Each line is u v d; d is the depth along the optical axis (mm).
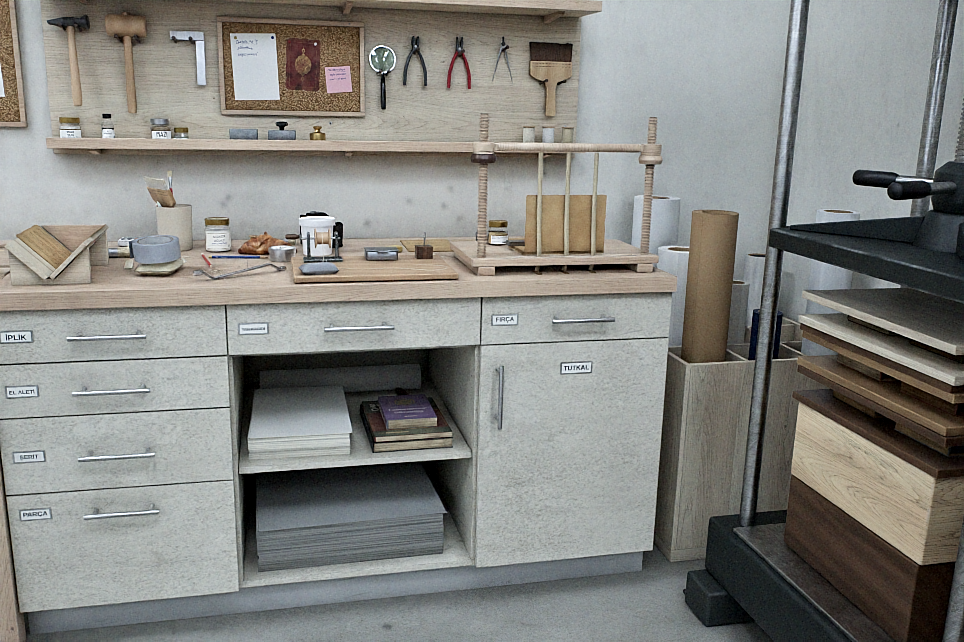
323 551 2346
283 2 2559
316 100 2677
